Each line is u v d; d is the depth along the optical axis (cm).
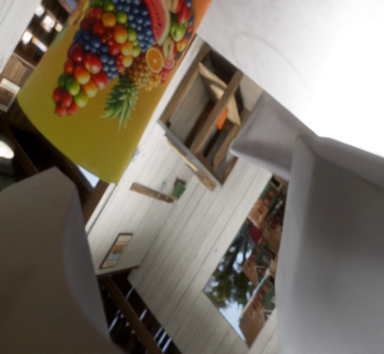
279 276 11.6
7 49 135.8
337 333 7.0
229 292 3727.8
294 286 9.0
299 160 9.0
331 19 12.2
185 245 451.0
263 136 85.8
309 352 8.5
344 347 6.7
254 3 15.8
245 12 17.3
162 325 443.9
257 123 97.4
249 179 436.8
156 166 337.5
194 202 457.0
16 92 471.5
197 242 446.0
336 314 7.0
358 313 6.1
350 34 12.0
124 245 370.5
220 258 432.7
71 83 14.9
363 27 11.2
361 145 18.4
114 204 299.0
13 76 455.9
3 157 339.4
